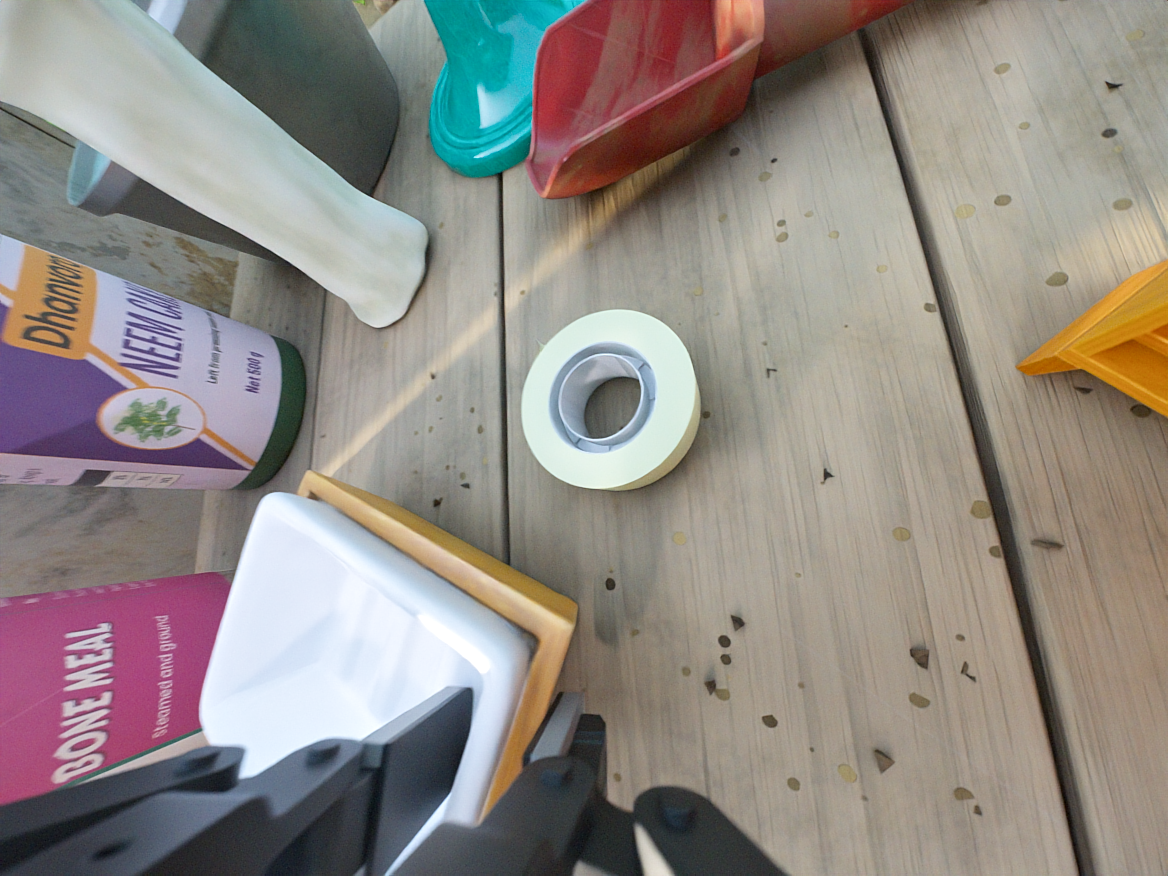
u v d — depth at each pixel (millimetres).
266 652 118
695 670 94
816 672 83
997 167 81
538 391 106
